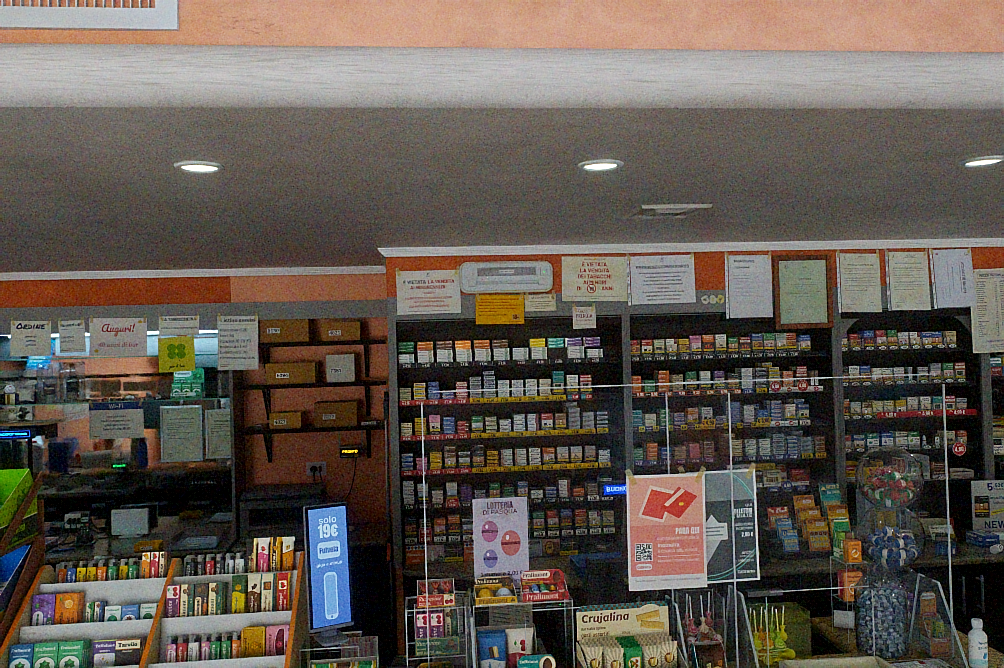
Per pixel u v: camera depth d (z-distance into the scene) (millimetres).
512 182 2504
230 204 2734
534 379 4151
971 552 3995
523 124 1857
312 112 1718
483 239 3789
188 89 1615
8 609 2109
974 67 1773
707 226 3574
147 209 2782
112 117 1713
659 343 4220
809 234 3946
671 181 2559
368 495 5131
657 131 1952
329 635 2196
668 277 4169
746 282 4211
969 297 4316
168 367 4723
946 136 2082
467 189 2593
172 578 2261
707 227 3605
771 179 2573
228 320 4765
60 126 1768
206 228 3230
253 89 1628
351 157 2124
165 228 3201
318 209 2876
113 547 4624
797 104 1773
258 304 4785
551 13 1962
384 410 4124
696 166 2352
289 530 4620
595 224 3421
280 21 1896
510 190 2630
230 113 1709
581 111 1767
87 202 2628
